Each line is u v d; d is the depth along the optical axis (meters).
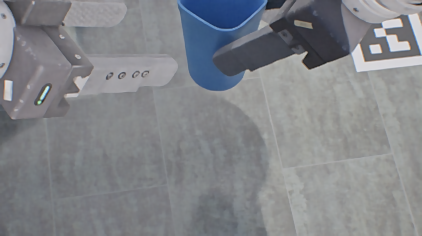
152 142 0.974
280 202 0.936
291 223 0.923
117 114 0.992
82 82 0.658
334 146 0.971
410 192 0.942
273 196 0.940
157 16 1.064
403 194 0.941
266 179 0.950
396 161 0.962
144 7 1.071
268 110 0.995
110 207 0.932
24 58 0.610
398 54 1.036
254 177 0.951
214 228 0.920
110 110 0.995
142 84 0.717
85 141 0.974
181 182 0.948
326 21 0.650
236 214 0.929
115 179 0.950
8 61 0.617
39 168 0.956
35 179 0.949
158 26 1.056
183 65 1.027
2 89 0.626
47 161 0.961
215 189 0.944
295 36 0.675
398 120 0.989
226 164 0.960
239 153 0.967
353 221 0.924
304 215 0.928
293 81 1.016
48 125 0.985
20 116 0.625
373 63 1.029
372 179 0.950
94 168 0.957
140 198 0.938
